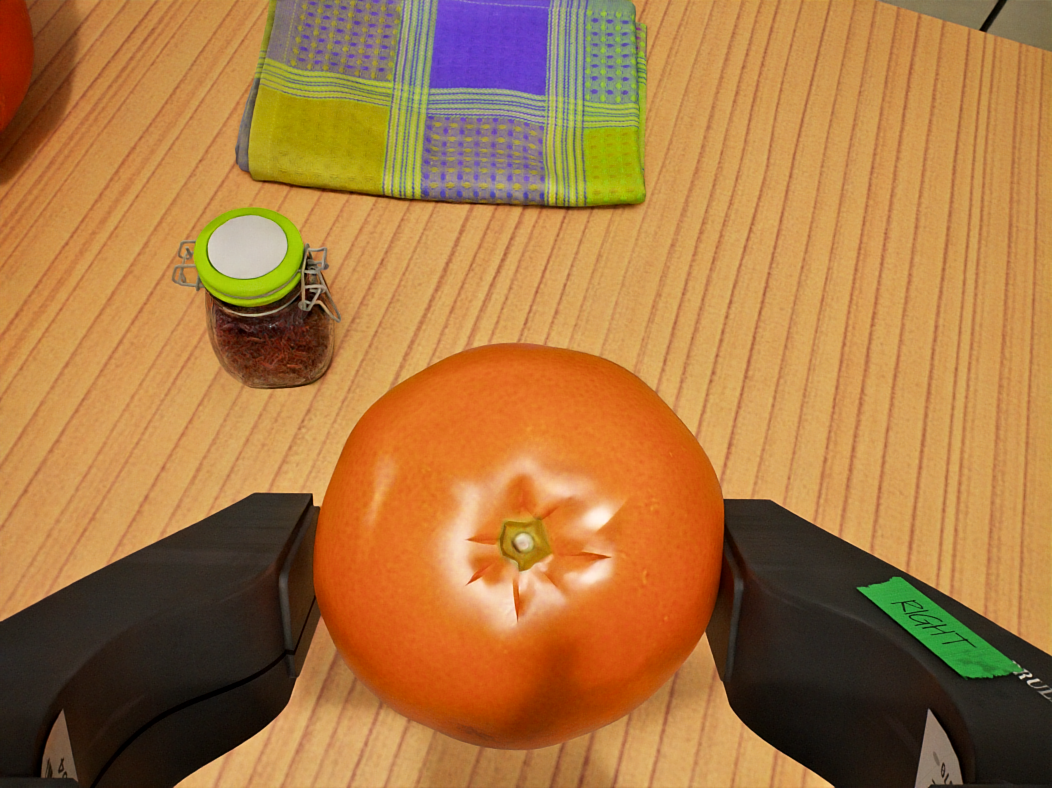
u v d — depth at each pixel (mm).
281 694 109
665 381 468
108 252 473
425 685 99
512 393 103
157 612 93
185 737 99
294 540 113
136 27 550
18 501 408
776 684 104
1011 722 78
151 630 92
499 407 102
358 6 554
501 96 532
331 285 477
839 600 98
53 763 77
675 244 510
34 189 488
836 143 558
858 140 561
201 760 102
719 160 543
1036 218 544
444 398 105
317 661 387
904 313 502
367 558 99
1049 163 567
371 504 101
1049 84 601
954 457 463
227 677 101
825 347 487
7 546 398
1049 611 428
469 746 377
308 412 441
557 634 97
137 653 91
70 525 405
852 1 623
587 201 501
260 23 561
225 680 101
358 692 383
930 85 590
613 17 565
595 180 501
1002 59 609
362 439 107
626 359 472
